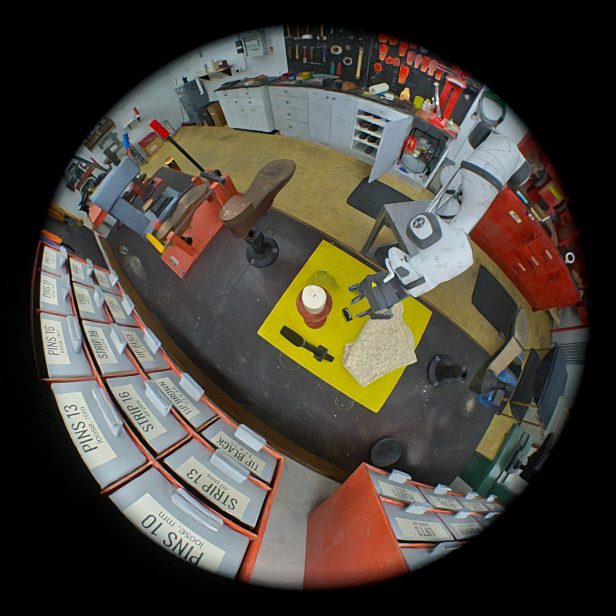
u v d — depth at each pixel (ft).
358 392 1.714
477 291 4.731
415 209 2.810
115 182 1.174
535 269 3.294
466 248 0.860
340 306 1.883
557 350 1.987
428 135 3.778
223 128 7.032
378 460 1.500
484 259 4.968
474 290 4.746
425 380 1.702
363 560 0.254
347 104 3.690
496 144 0.537
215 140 6.749
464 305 4.685
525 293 4.431
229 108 5.248
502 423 3.732
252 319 1.891
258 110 5.067
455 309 4.675
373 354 1.687
